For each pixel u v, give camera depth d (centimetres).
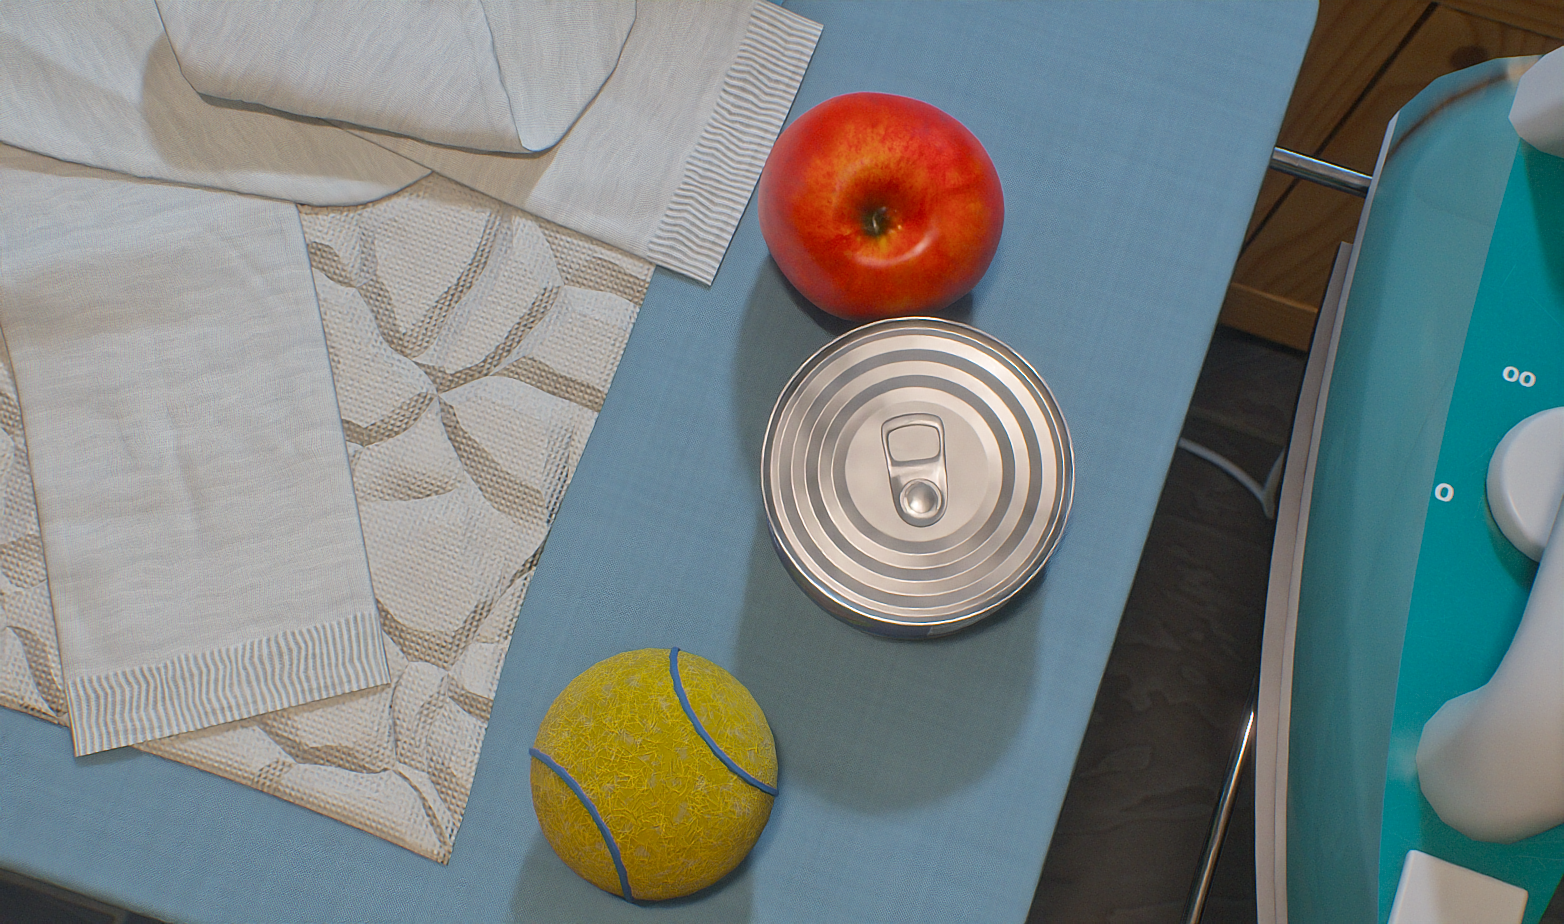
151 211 57.6
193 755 55.3
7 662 55.7
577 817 49.3
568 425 57.0
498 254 58.0
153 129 58.2
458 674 55.7
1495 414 50.6
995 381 53.6
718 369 57.4
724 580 56.3
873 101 53.1
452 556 56.3
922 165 52.0
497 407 57.1
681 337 57.6
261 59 56.5
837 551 52.6
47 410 56.9
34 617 56.0
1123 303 57.8
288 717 55.5
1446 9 91.4
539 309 57.7
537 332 57.6
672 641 56.0
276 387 57.0
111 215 57.6
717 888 54.7
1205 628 146.2
